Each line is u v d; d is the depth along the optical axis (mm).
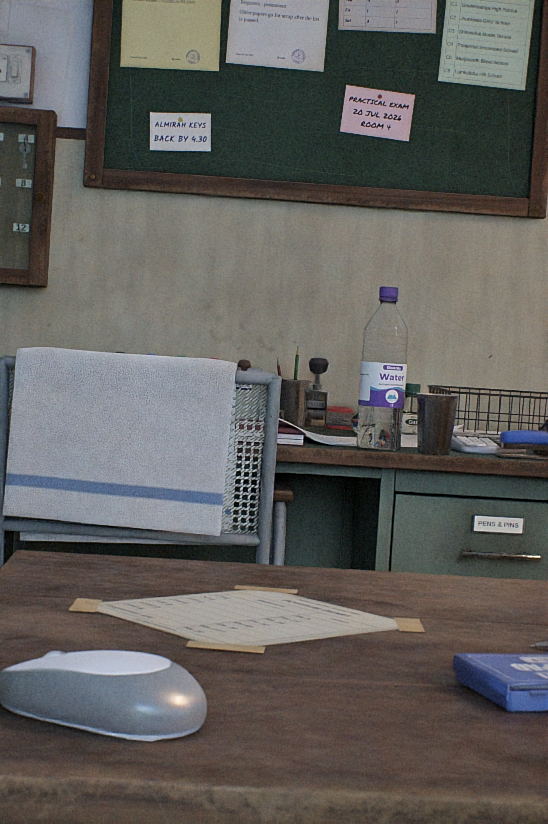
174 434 2499
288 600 1078
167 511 2504
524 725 765
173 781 631
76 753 663
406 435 2954
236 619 993
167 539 2567
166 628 948
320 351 3317
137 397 2495
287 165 3277
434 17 3274
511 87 3290
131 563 1206
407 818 635
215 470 2498
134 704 687
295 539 3271
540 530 2681
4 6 3248
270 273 3303
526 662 845
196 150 3266
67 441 2501
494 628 1027
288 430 2705
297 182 3270
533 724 768
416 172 3291
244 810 631
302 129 3275
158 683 698
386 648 936
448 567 2677
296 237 3302
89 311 3289
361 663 887
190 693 704
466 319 3328
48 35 3255
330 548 3276
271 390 2511
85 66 3262
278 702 780
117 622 962
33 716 713
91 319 3290
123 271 3288
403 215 3310
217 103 3263
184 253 3292
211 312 3302
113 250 3285
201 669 844
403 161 3288
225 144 3269
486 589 1193
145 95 3255
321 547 3275
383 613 1057
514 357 3338
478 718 773
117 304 3291
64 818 628
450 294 3324
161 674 706
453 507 2672
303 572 1218
